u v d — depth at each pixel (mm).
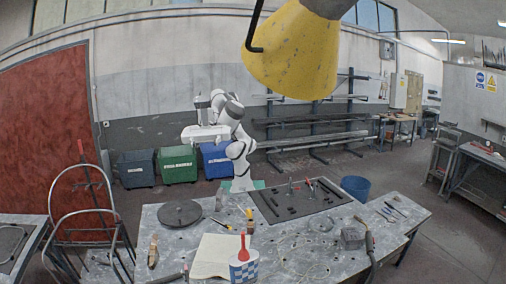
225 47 3198
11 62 1926
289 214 1096
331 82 554
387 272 1437
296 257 814
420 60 4687
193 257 818
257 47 491
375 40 3992
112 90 2853
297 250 853
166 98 3168
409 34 4290
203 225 1030
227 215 1113
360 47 3923
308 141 3859
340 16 403
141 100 3052
